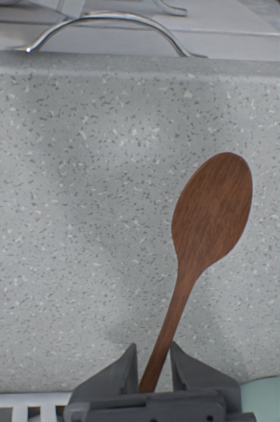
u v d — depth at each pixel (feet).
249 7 2.315
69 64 1.056
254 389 1.571
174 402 0.663
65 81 1.035
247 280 1.386
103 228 1.231
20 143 1.089
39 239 1.220
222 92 1.098
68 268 1.277
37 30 1.505
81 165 1.137
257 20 1.851
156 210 1.227
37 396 1.462
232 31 1.697
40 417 1.450
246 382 1.606
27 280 1.277
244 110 1.127
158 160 1.159
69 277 1.292
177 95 1.086
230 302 1.419
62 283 1.298
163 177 1.183
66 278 1.292
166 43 1.512
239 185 0.924
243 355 1.539
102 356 1.453
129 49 1.432
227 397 0.690
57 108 1.062
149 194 1.201
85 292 1.324
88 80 1.041
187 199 0.934
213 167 0.918
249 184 0.906
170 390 1.572
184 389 0.719
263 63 1.178
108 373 0.781
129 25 1.641
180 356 0.840
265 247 1.336
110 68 1.058
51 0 0.991
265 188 1.241
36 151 1.104
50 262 1.259
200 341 1.481
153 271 1.322
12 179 1.129
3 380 1.444
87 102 1.065
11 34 1.450
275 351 1.551
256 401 1.536
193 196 0.939
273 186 1.241
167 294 1.369
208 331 1.464
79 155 1.124
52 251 1.243
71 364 1.451
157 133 1.124
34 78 1.023
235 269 1.360
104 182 1.167
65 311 1.347
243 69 1.130
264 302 1.438
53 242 1.230
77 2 1.000
